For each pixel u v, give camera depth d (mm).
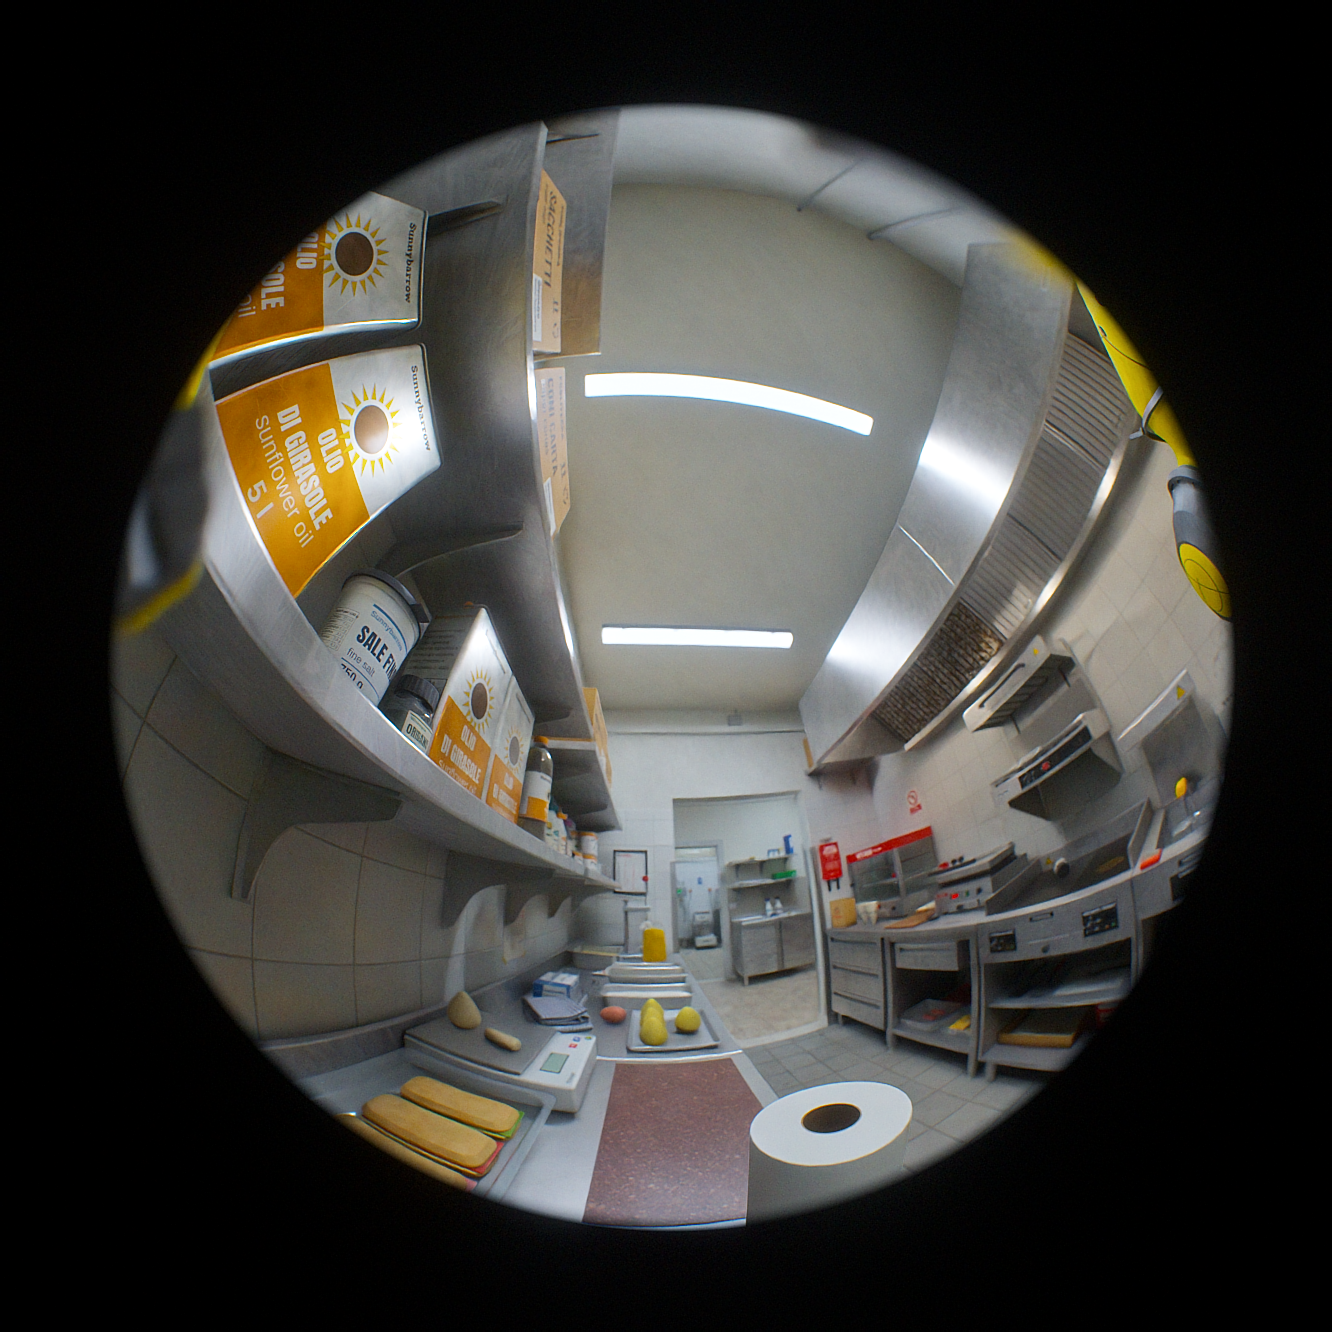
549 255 189
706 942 5310
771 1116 60
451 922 468
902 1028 656
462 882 537
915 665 1679
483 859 575
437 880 497
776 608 2044
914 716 1826
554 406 453
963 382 495
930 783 1764
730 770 2610
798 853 4132
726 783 2536
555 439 503
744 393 994
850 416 1013
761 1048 1092
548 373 378
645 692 2714
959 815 1422
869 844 2170
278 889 119
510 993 576
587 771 1153
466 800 243
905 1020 689
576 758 1097
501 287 162
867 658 1397
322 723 103
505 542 467
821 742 1818
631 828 2260
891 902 1406
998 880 725
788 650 2363
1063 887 362
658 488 1429
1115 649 453
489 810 286
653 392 1000
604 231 254
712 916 6408
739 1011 1843
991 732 1280
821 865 2067
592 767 1152
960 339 393
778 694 2810
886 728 2054
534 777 652
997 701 969
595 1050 337
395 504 371
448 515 411
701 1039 443
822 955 1624
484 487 388
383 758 144
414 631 233
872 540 1614
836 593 1939
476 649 431
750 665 2485
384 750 146
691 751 2703
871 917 1370
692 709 2939
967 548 739
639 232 433
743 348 887
